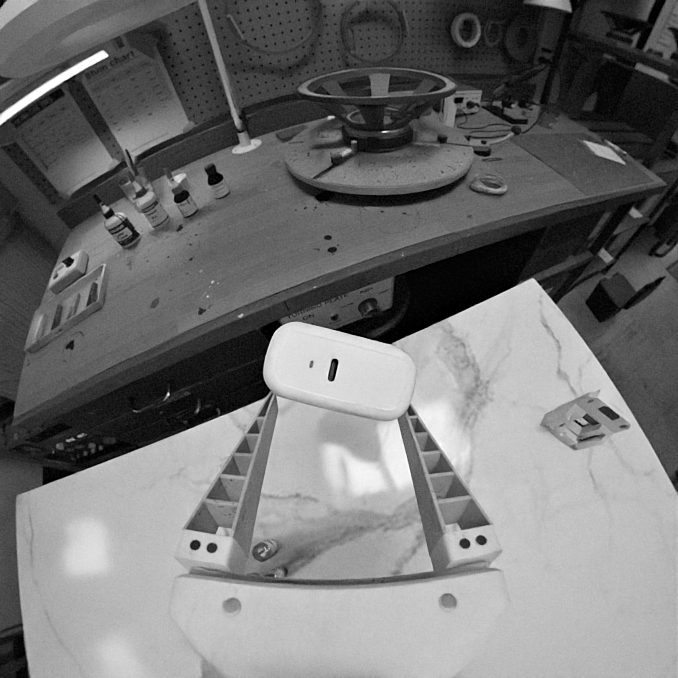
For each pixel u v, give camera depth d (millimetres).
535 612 244
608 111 838
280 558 324
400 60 638
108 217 440
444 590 66
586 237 806
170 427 659
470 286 1044
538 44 616
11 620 404
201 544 82
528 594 259
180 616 55
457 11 518
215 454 404
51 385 360
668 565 222
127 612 270
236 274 424
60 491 370
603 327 1254
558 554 279
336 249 423
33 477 790
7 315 435
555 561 275
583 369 408
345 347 159
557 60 655
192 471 392
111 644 238
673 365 1076
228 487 118
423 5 494
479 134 622
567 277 1069
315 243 438
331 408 155
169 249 483
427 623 57
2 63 84
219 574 78
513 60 683
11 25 66
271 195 525
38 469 833
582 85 728
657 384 1047
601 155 573
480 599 62
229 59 502
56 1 70
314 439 407
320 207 485
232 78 548
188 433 423
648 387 1051
